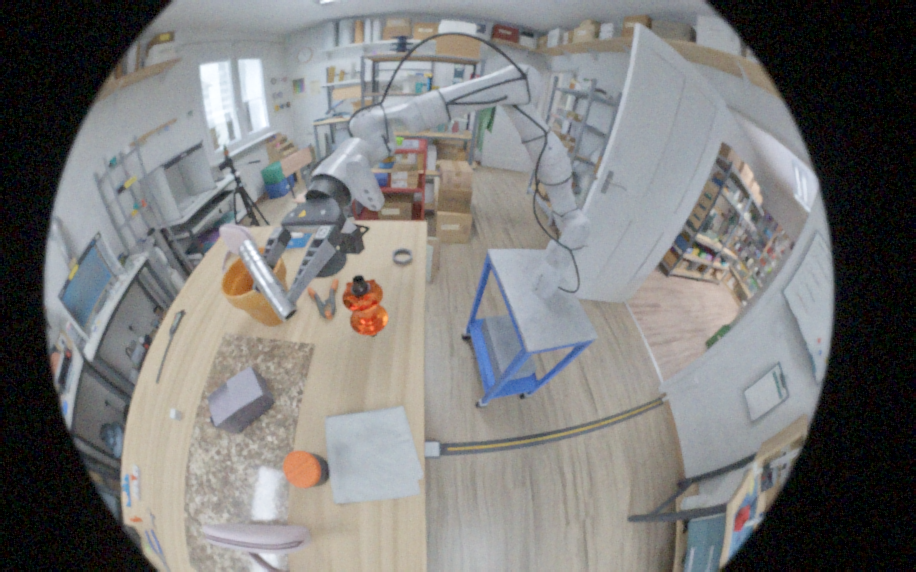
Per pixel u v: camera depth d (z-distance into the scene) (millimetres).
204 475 182
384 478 264
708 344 1434
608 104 1450
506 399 1216
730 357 617
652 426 1018
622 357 1409
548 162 449
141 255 665
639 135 777
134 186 611
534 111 406
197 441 219
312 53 2084
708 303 1959
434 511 796
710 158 664
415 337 436
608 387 1252
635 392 1210
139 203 727
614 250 1378
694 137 620
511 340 1113
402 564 173
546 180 497
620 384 1261
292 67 2198
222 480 193
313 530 189
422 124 356
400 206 1825
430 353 1388
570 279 1622
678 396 1000
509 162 3725
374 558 175
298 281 225
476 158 3850
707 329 1624
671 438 920
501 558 606
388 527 215
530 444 1034
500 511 795
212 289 462
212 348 355
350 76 2411
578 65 1713
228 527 109
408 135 1743
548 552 596
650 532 484
